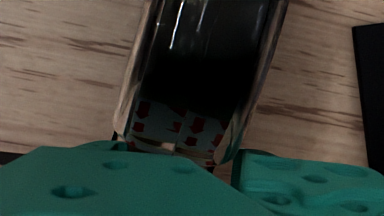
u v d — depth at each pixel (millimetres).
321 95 214
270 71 209
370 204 94
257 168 97
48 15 193
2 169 95
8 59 191
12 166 94
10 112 192
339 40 213
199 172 91
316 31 211
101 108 198
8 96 192
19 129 193
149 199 80
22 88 193
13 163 95
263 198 91
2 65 191
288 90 211
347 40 214
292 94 211
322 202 91
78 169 86
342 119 216
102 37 197
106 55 197
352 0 213
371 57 212
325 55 213
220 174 208
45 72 194
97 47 196
